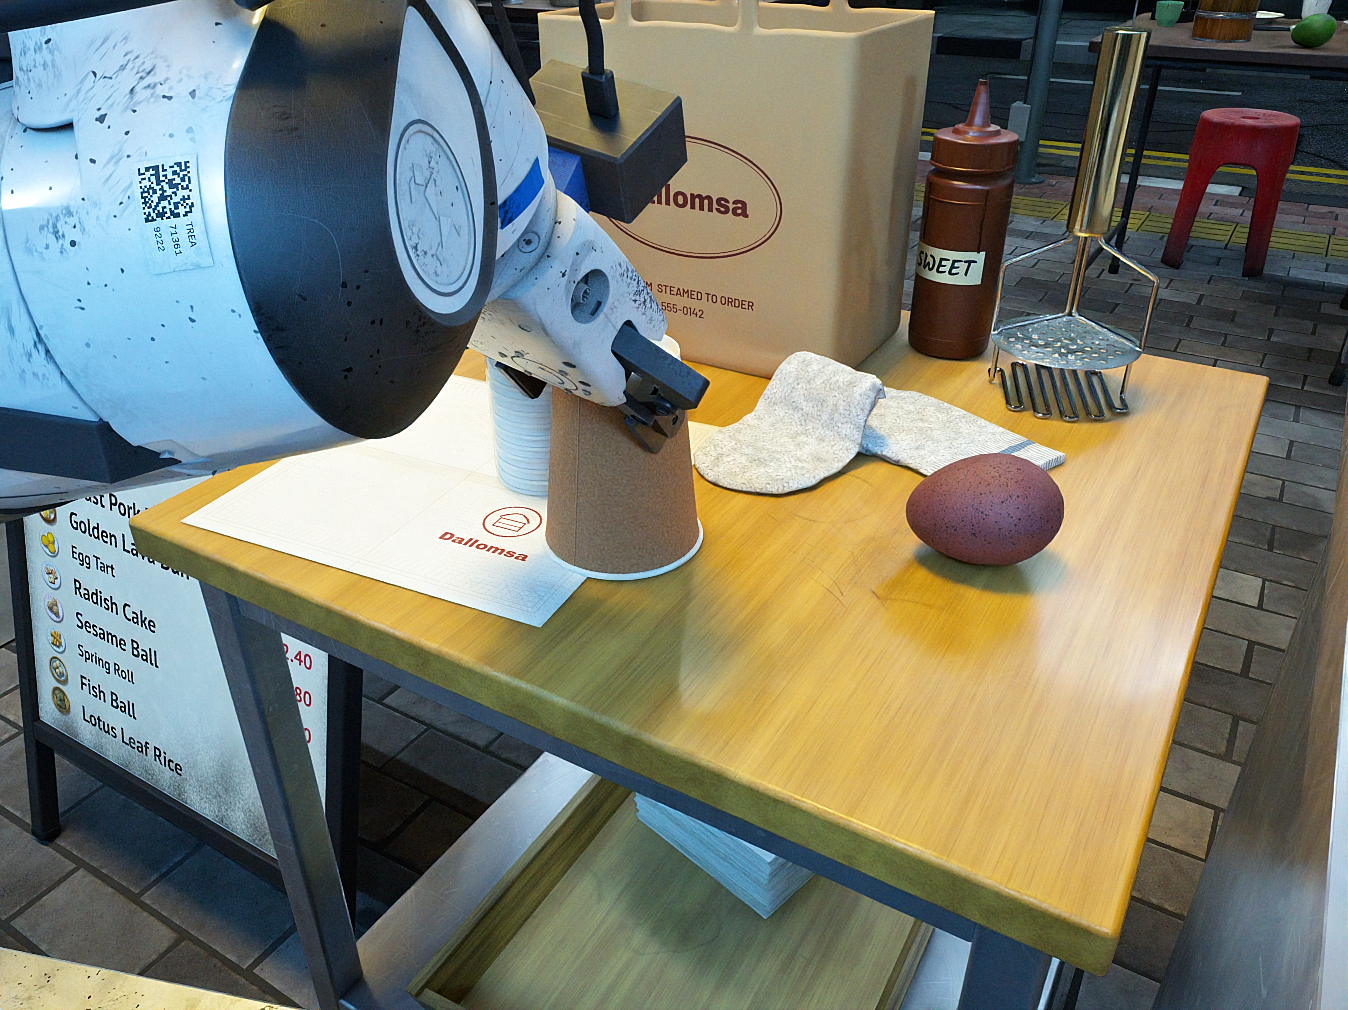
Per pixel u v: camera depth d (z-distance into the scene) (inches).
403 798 56.62
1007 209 29.56
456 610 20.76
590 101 16.12
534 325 15.02
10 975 17.08
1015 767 16.98
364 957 33.81
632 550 21.36
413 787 57.50
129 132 7.65
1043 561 22.14
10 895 51.40
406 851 53.58
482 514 23.85
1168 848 53.56
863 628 20.18
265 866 44.18
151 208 7.62
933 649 19.62
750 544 22.78
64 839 54.42
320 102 7.95
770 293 29.10
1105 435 27.18
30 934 49.43
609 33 28.15
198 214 7.59
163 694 45.80
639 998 32.12
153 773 47.63
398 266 8.36
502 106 12.41
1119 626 20.19
